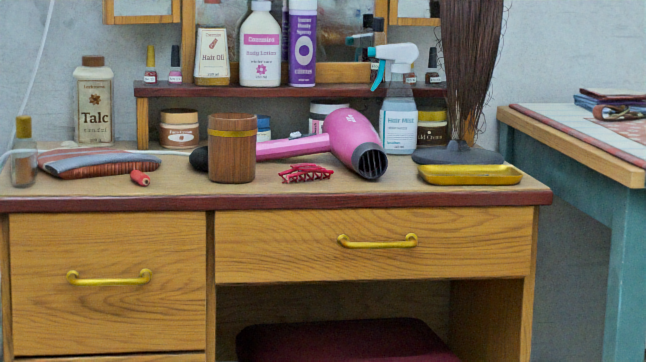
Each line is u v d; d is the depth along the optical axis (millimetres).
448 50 1828
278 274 1700
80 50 2016
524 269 1760
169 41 2037
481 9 1812
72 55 2015
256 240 1684
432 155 1894
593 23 2155
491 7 1816
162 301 1680
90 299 1662
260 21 1945
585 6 2146
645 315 1642
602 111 1884
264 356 1894
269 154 1861
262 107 2087
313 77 1984
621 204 1620
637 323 1642
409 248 1724
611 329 1658
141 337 1686
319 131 2010
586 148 1726
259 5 1945
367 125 1827
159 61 2041
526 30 2137
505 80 2150
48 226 1631
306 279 1708
